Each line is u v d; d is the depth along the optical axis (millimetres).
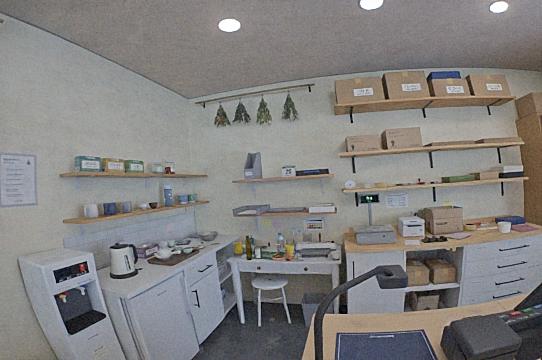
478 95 1689
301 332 1791
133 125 1844
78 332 822
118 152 1682
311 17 1346
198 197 2614
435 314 678
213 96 2592
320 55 1874
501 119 1873
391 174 2147
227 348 1592
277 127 2411
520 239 1366
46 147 1116
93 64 1414
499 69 1855
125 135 1757
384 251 1615
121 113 1715
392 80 1884
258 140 2457
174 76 2050
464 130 1977
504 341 320
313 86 2329
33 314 833
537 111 1508
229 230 2520
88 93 1402
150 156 2032
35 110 1029
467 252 1479
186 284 1478
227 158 2536
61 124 1213
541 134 1474
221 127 2559
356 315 769
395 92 1879
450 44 1573
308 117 2338
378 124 2179
